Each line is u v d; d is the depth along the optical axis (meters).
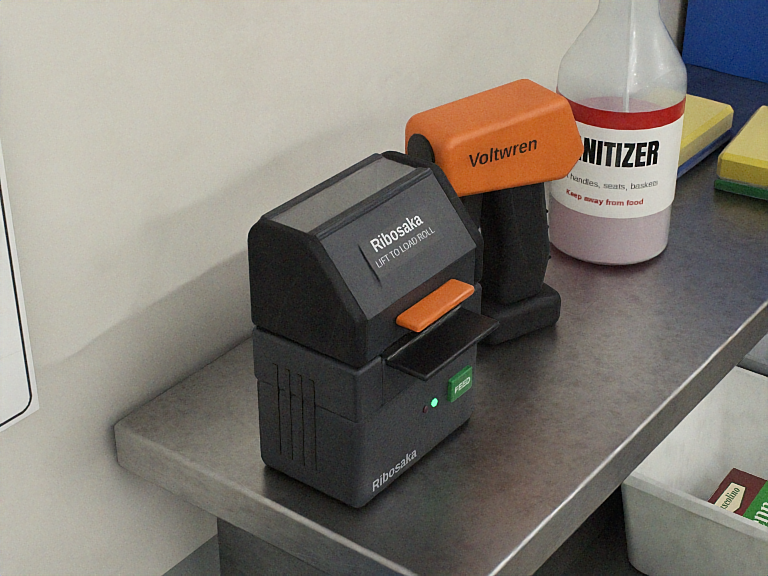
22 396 0.719
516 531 0.710
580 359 0.848
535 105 0.796
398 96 0.937
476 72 1.009
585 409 0.803
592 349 0.858
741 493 1.421
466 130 0.774
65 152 0.709
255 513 0.740
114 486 0.822
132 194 0.758
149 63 0.738
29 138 0.686
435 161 0.777
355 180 0.740
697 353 0.855
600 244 0.934
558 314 0.877
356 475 0.710
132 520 0.845
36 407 0.730
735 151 1.038
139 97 0.739
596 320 0.888
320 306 0.673
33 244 0.710
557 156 0.816
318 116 0.872
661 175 0.917
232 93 0.799
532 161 0.806
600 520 1.432
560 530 0.736
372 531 0.710
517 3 1.026
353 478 0.712
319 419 0.708
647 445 0.805
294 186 0.874
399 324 0.689
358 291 0.671
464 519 0.718
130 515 0.842
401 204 0.709
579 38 0.905
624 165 0.903
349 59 0.880
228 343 0.869
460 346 0.704
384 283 0.683
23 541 0.772
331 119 0.884
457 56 0.982
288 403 0.717
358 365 0.676
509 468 0.755
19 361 0.710
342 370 0.682
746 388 1.474
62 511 0.791
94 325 0.765
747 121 1.095
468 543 0.702
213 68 0.779
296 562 0.869
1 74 0.660
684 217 1.011
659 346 0.861
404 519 0.718
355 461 0.706
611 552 1.419
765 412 1.468
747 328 0.890
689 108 1.108
